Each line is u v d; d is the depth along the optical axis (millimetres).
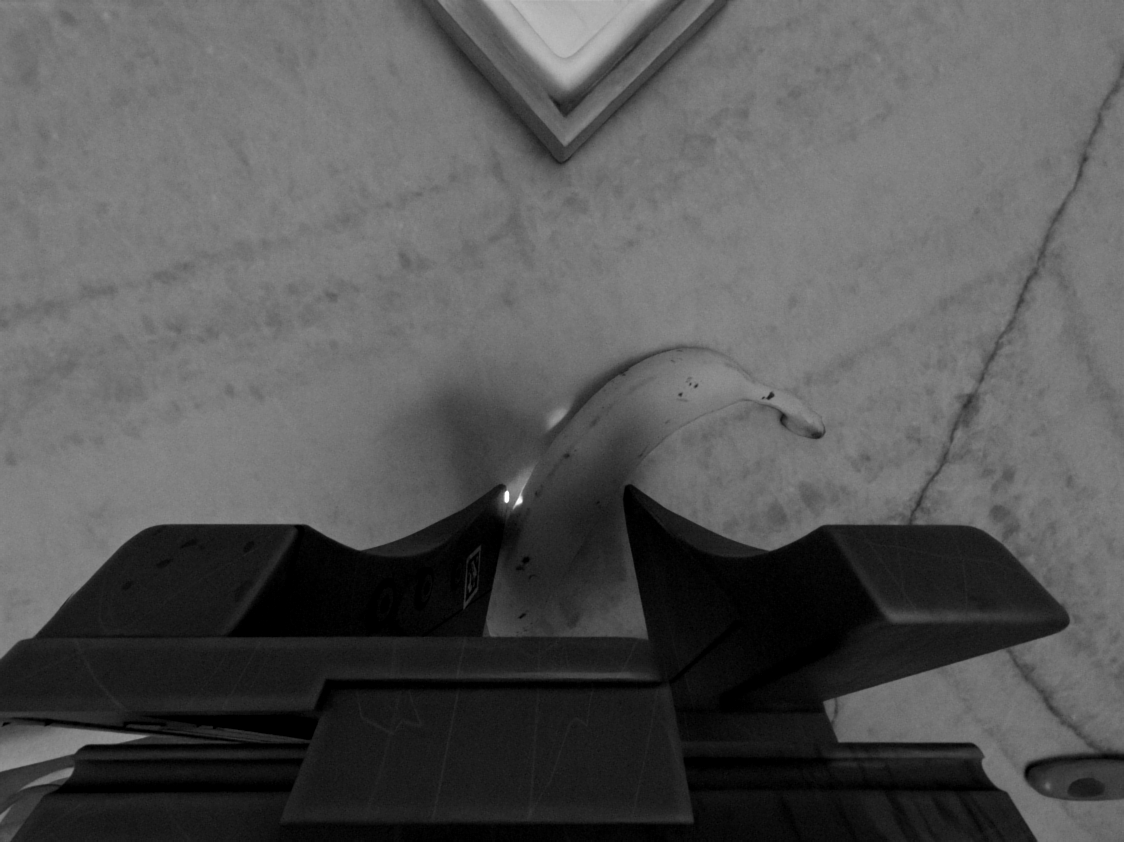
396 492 158
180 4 138
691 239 162
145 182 141
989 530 187
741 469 172
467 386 158
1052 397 185
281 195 146
